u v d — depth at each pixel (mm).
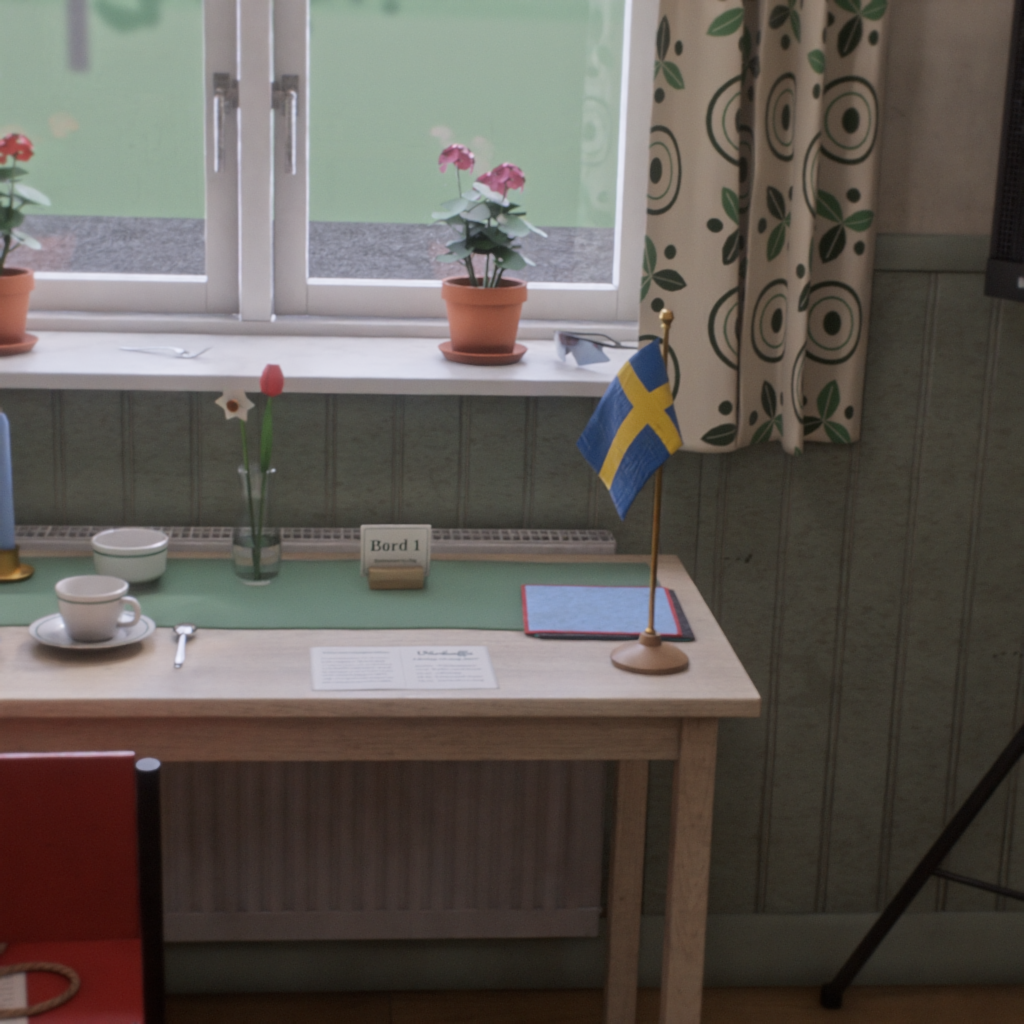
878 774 3013
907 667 2972
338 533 2780
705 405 2704
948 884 3071
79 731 2206
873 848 3045
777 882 3046
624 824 2779
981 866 3068
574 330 3004
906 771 3016
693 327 2683
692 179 2647
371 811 2856
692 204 2655
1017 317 2845
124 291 2972
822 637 2948
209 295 2984
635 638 2396
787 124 2702
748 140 2675
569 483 2853
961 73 2750
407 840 2877
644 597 2530
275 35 2894
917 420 2875
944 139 2772
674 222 2678
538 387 2700
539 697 2191
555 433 2832
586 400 2823
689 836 2291
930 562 2931
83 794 1817
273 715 2167
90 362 2711
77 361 2715
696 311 2677
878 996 3062
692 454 2857
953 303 2832
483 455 2832
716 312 2670
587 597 2524
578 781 2871
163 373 2655
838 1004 3017
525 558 2724
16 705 2140
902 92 2750
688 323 2686
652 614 2297
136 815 1839
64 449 2779
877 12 2631
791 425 2718
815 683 2966
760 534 2898
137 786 1817
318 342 2920
